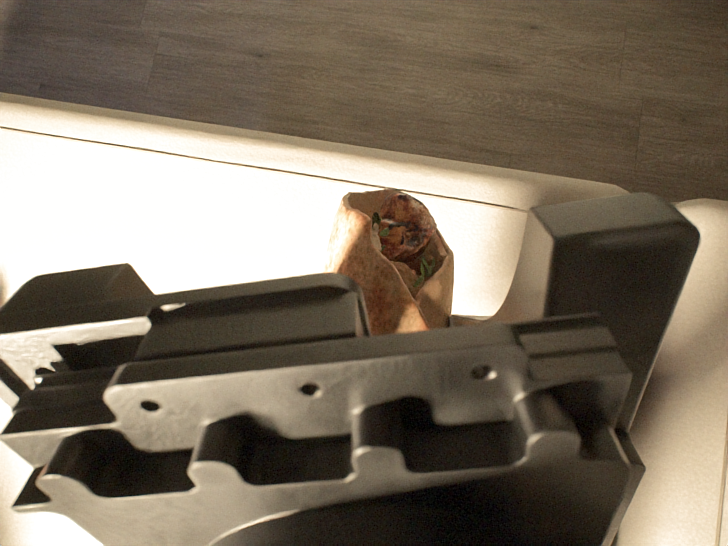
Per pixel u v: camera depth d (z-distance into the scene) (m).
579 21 1.094
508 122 1.077
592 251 0.062
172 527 0.063
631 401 0.083
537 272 0.070
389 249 0.178
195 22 1.154
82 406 0.060
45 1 1.186
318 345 0.052
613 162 1.051
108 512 0.060
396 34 1.118
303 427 0.057
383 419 0.053
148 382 0.052
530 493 0.057
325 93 1.112
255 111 1.117
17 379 0.072
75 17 1.176
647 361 0.076
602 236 0.061
